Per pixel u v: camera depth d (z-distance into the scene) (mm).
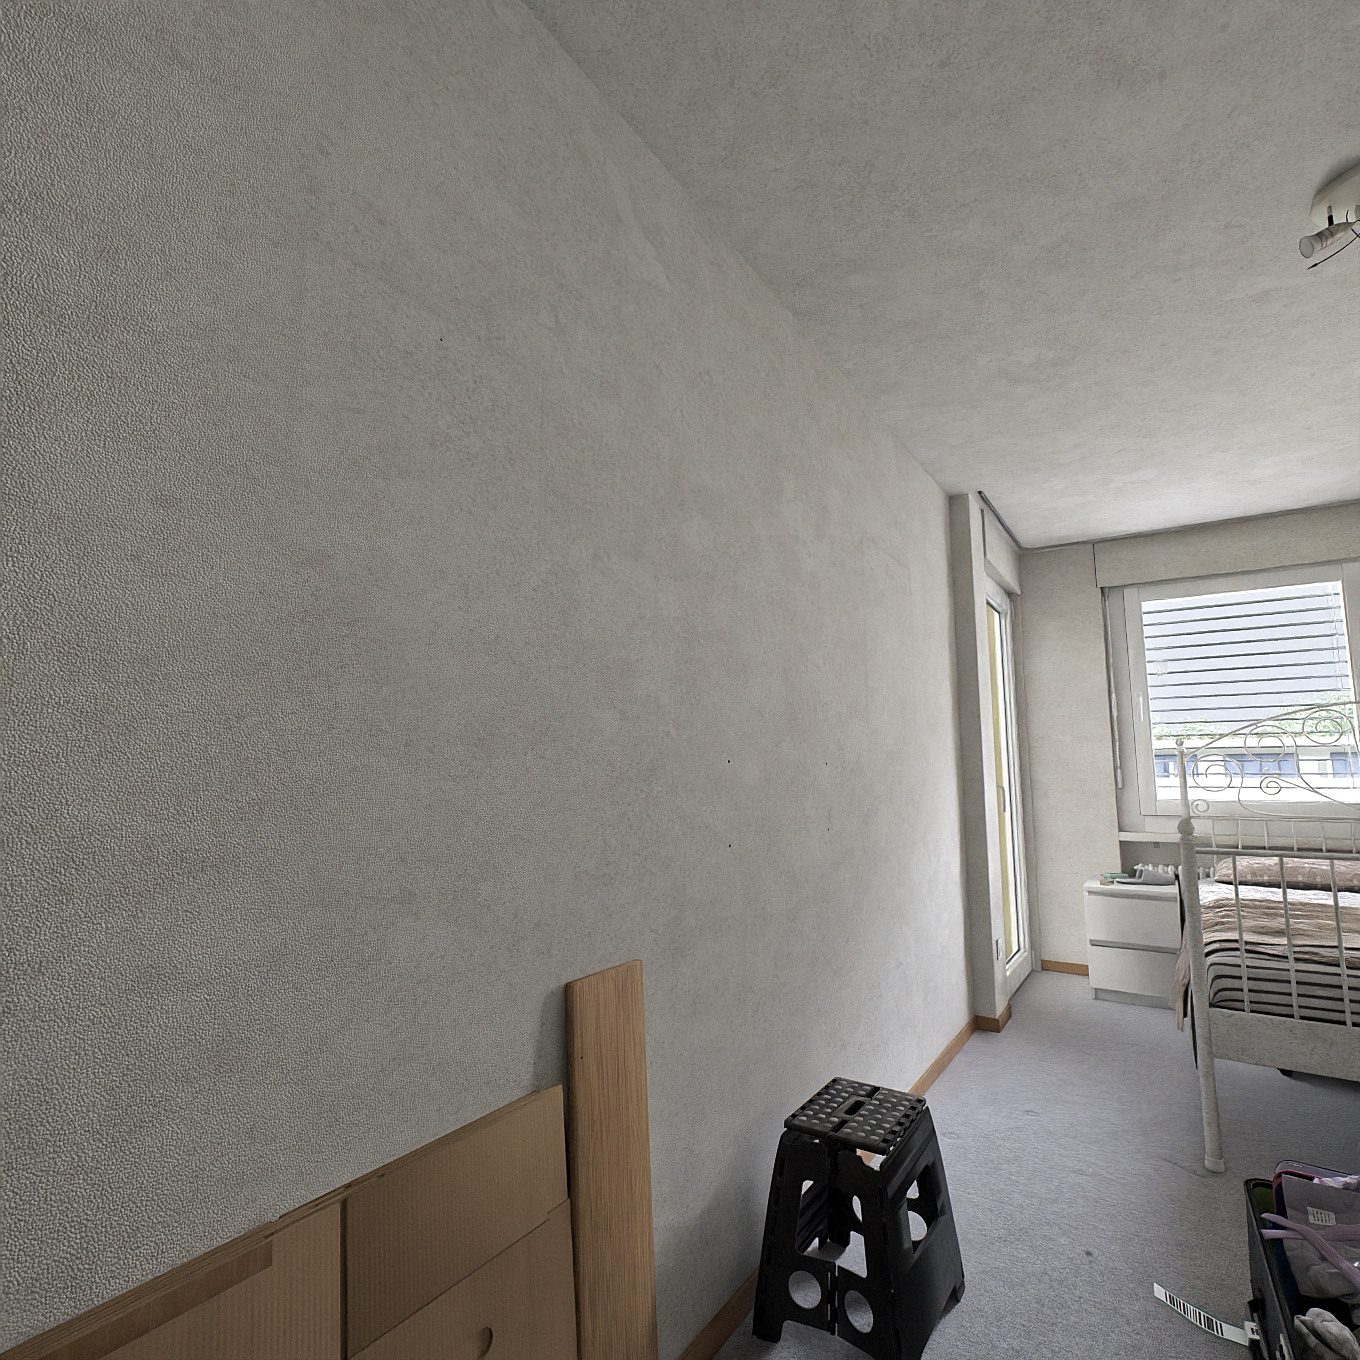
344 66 989
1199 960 2206
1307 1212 1421
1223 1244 1807
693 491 1652
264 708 843
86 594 712
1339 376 2535
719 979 1597
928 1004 2796
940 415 2804
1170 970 3579
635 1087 1292
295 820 863
